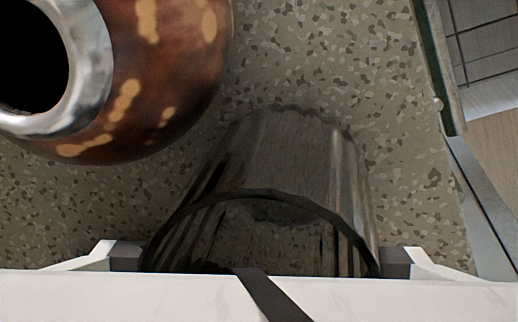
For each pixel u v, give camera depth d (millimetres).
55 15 147
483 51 1051
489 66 1058
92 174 268
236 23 231
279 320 86
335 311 113
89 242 282
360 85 231
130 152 191
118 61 160
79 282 127
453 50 1060
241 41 233
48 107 231
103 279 128
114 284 126
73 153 184
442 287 123
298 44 229
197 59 178
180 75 175
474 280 147
